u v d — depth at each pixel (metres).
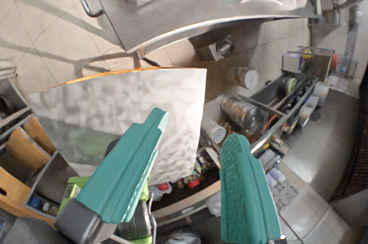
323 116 0.986
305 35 1.460
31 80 0.530
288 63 1.449
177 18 0.187
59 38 0.517
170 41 0.736
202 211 0.817
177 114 0.324
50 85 0.660
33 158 0.487
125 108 0.262
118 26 0.160
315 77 1.089
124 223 0.129
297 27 1.250
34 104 0.152
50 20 0.390
